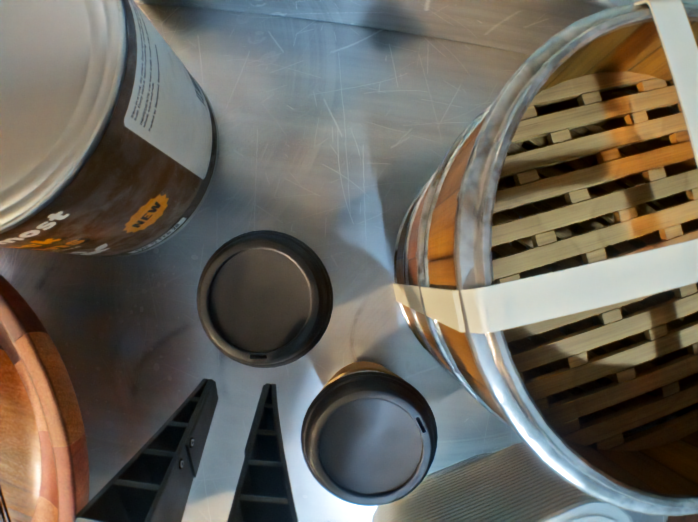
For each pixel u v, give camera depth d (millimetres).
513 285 125
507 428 321
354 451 217
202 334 325
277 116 332
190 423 164
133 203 241
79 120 182
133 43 191
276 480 152
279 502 136
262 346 218
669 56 129
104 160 193
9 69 183
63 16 184
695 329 174
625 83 179
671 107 196
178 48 335
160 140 233
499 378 131
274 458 168
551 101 180
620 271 125
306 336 216
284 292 221
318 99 333
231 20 336
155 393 323
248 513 139
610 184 242
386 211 329
